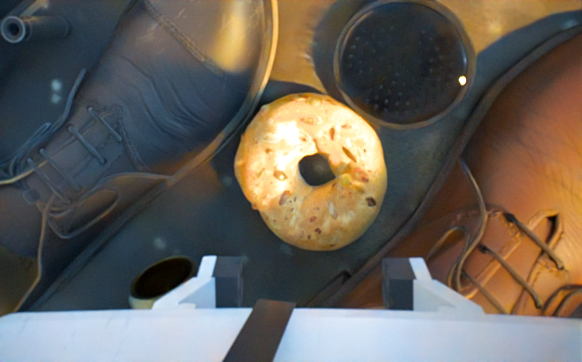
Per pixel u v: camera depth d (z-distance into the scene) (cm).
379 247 34.4
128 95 31.9
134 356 16.0
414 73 31.9
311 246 32.9
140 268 38.6
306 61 34.7
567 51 29.2
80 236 32.0
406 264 21.9
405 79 32.0
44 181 30.6
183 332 16.9
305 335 16.6
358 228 32.1
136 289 34.5
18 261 37.2
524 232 26.7
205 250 37.3
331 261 35.2
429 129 33.1
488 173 28.5
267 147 32.9
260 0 32.8
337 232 32.3
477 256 26.3
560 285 26.6
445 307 19.1
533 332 16.8
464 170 29.1
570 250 26.8
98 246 36.4
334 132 31.9
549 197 27.2
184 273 36.0
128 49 32.4
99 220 32.4
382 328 16.9
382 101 32.4
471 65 31.1
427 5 31.5
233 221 36.7
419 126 32.0
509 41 31.8
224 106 33.0
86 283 39.6
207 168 36.8
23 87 39.8
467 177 28.8
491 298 25.3
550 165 27.3
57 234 30.6
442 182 32.5
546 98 28.4
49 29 36.2
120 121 31.7
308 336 16.6
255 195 33.2
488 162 28.8
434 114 31.8
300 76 34.8
